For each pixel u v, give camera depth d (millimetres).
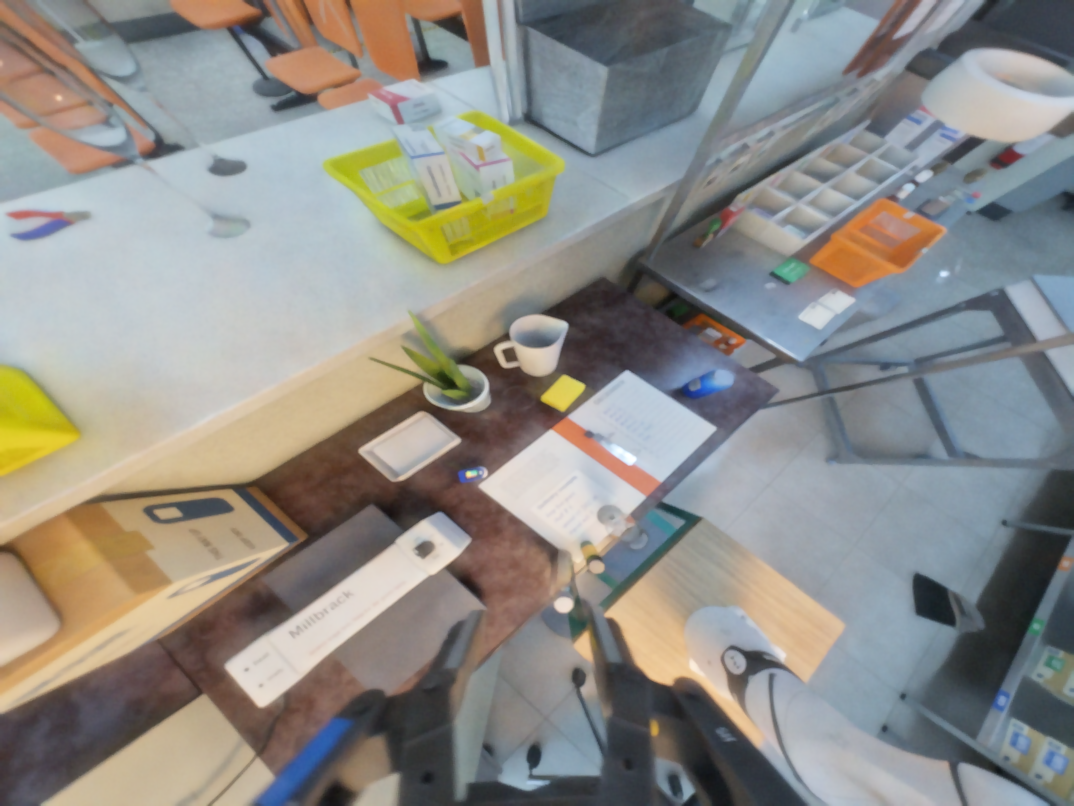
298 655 382
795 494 1341
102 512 330
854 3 1705
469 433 582
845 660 1133
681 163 537
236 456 443
